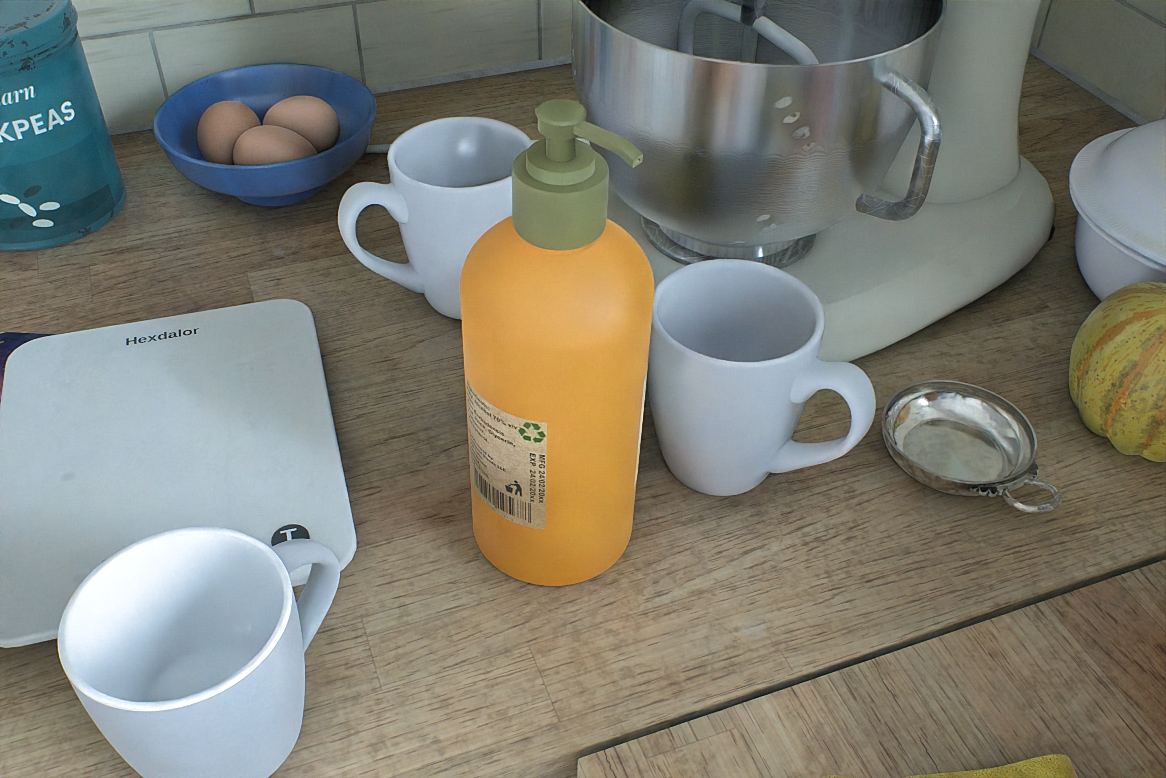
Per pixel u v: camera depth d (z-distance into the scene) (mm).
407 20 882
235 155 745
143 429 587
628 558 549
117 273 720
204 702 396
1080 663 507
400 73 908
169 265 727
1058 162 840
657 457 602
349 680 495
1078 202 661
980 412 623
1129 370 573
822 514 573
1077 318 698
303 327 652
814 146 560
